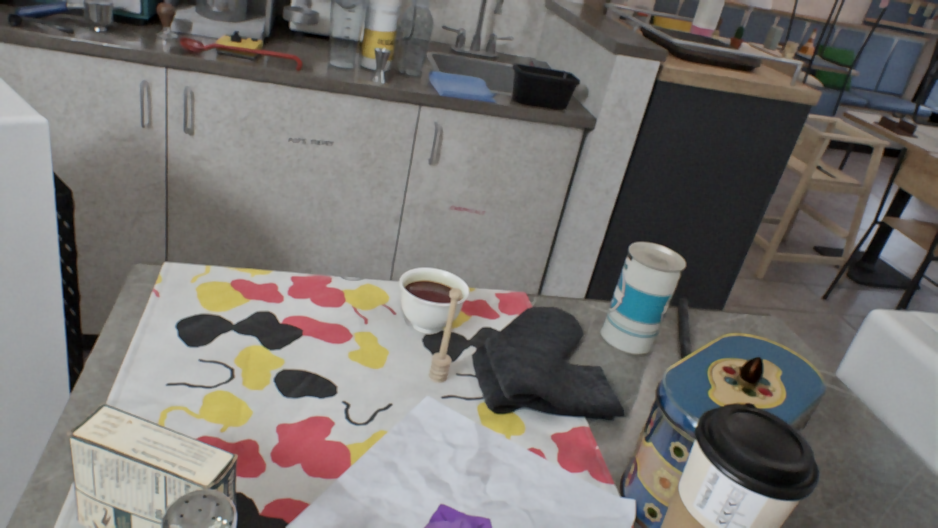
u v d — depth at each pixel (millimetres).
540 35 2397
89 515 503
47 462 560
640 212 2037
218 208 1832
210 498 419
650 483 609
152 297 778
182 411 635
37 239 1035
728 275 2202
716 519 487
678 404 577
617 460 692
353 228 1924
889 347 951
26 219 1011
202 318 762
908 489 743
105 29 1658
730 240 2138
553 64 2243
